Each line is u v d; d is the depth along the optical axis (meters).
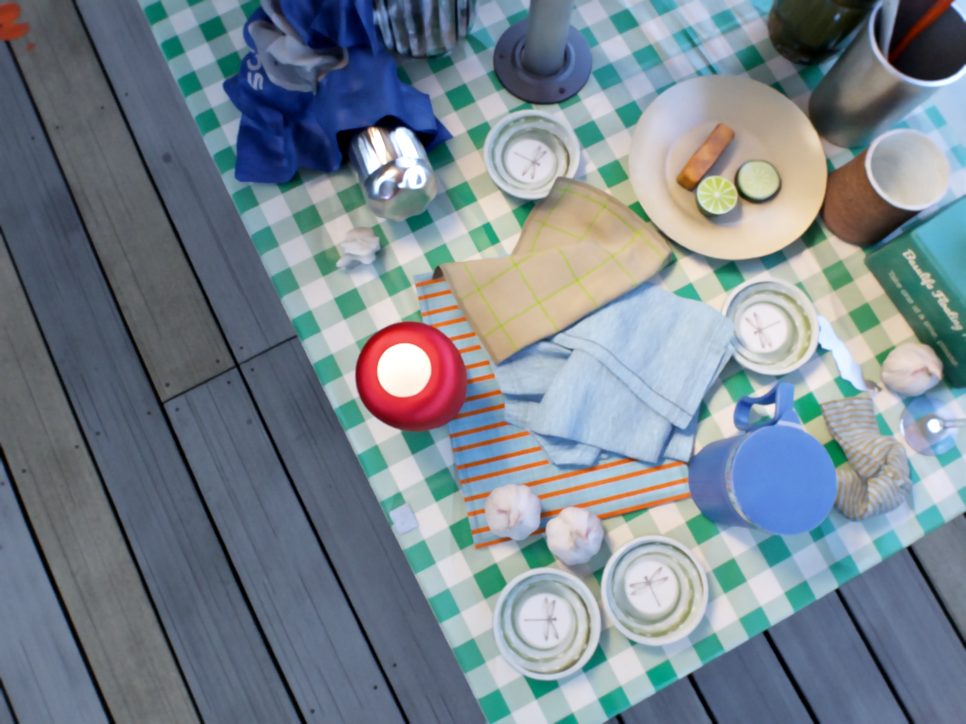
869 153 0.531
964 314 0.521
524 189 0.599
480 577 0.555
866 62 0.523
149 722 1.225
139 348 1.343
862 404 0.572
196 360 1.339
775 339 0.580
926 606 1.261
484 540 0.556
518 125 0.607
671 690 1.237
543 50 0.589
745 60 0.634
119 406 1.323
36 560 1.273
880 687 1.236
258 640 1.249
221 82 0.629
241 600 1.261
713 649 0.545
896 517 0.563
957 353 0.550
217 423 1.318
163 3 0.644
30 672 1.239
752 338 0.580
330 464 1.304
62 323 1.351
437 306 0.589
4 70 1.445
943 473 0.569
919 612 1.259
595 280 0.569
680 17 0.641
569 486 0.563
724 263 0.600
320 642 1.250
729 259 0.577
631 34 0.638
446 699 1.233
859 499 0.554
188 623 1.254
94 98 1.434
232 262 1.373
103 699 1.242
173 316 1.354
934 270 0.525
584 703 0.538
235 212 1.391
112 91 1.446
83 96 1.435
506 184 0.596
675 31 0.638
